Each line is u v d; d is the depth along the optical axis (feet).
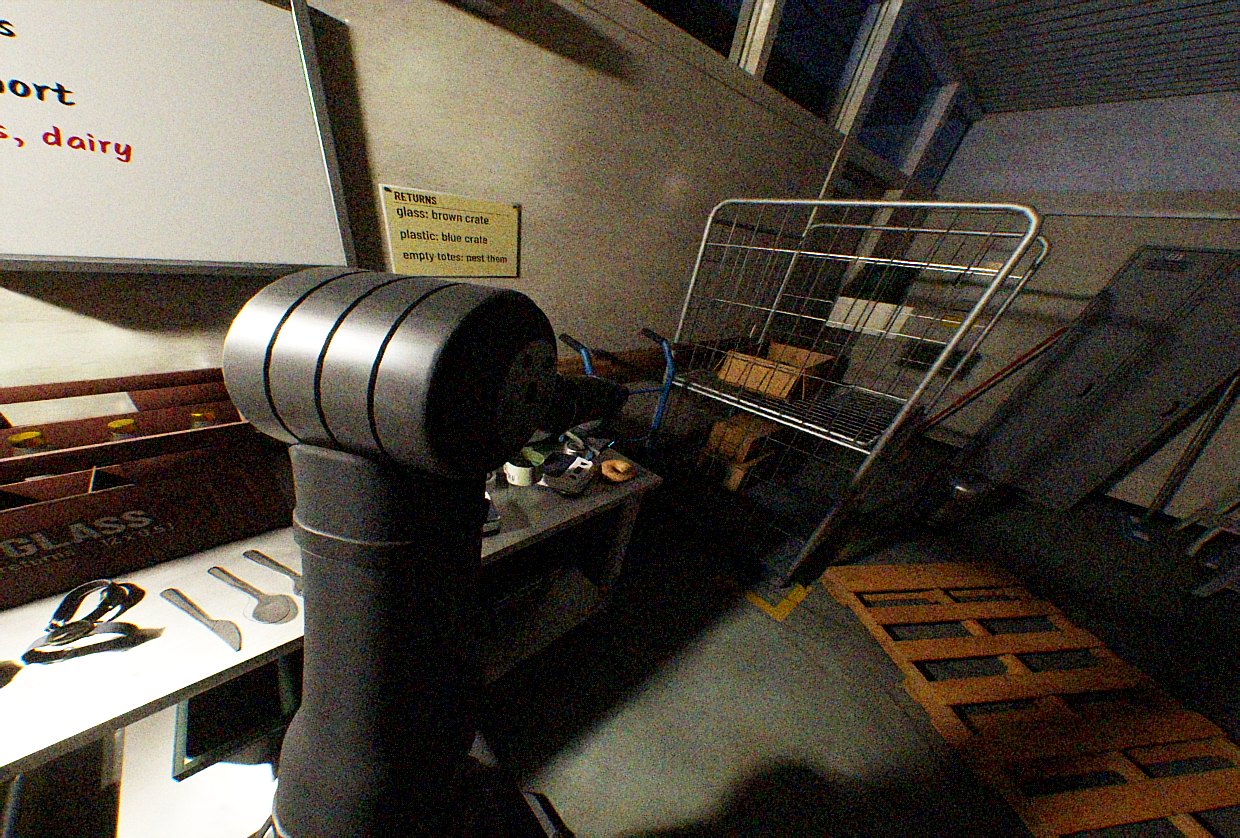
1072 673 4.252
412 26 2.299
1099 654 4.643
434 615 0.611
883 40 4.908
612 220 3.862
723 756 3.484
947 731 3.760
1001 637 4.591
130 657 1.554
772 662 4.341
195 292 2.332
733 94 3.951
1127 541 7.184
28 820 2.582
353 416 0.427
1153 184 6.908
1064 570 6.263
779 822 3.114
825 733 3.738
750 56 3.929
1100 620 5.378
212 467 1.880
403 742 0.668
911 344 10.042
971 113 7.759
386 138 2.493
